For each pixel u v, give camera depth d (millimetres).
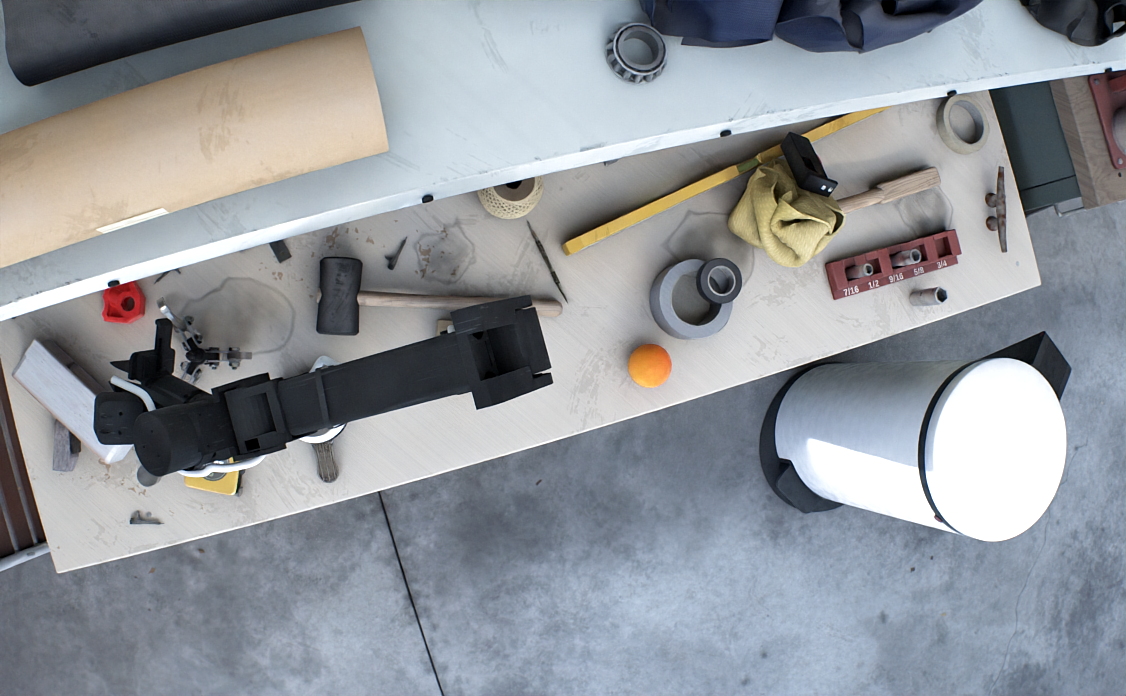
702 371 1222
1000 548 2210
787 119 848
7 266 642
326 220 739
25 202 557
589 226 1198
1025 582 2227
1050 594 2248
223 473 1037
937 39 850
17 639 1654
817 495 1995
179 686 1736
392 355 716
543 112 751
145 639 1727
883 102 876
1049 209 2309
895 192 1273
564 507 1952
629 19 774
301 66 605
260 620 1790
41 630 1670
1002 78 882
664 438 2011
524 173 785
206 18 642
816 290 1268
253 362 1091
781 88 803
